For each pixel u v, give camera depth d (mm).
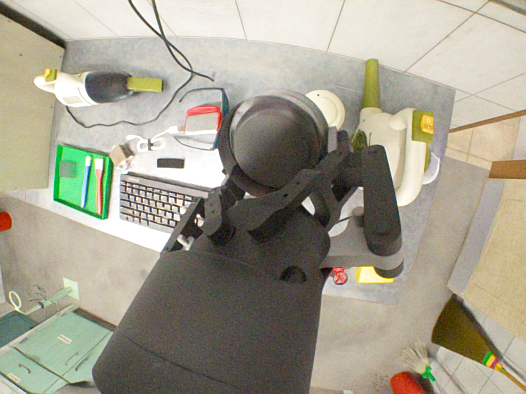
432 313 1249
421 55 334
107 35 466
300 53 429
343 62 421
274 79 444
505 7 182
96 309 1604
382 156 84
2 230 1562
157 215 499
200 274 55
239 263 60
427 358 1179
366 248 66
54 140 537
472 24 227
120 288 1525
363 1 258
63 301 1660
